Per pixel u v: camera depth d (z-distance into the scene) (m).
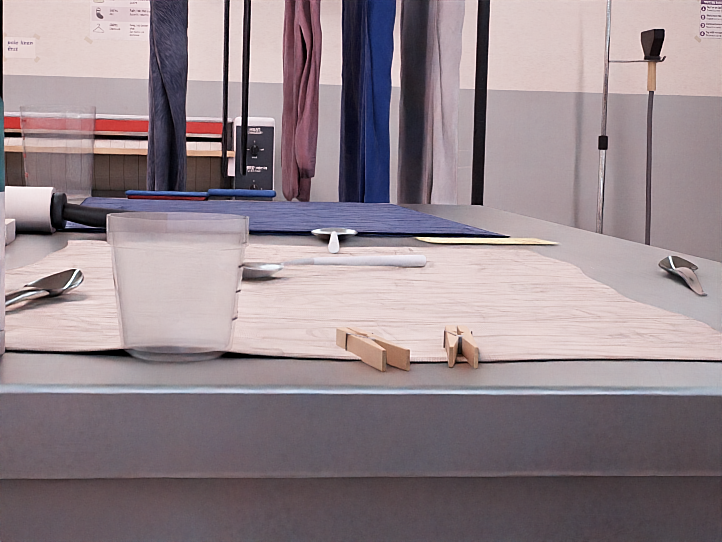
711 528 0.621
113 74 4.951
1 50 2.516
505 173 5.163
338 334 0.651
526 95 5.142
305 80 2.370
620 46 5.167
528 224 1.745
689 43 5.198
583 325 0.755
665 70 5.197
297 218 1.679
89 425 0.543
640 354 0.649
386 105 2.385
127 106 4.969
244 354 0.628
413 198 2.696
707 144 5.247
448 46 2.383
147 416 0.545
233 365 0.596
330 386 0.555
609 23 4.808
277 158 5.054
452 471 0.563
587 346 0.671
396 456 0.559
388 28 2.365
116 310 0.768
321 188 5.085
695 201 5.264
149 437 0.546
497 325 0.746
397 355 0.599
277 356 0.619
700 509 0.620
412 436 0.559
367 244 1.329
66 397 0.540
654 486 0.616
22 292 0.756
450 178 2.427
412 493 0.603
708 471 0.576
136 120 4.668
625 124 5.200
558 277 1.025
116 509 0.588
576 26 5.139
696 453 0.575
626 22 5.160
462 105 5.117
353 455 0.557
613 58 5.168
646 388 0.571
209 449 0.549
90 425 0.543
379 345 0.616
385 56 2.373
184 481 0.590
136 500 0.588
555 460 0.567
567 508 0.612
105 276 0.953
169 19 2.314
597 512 0.614
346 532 0.601
